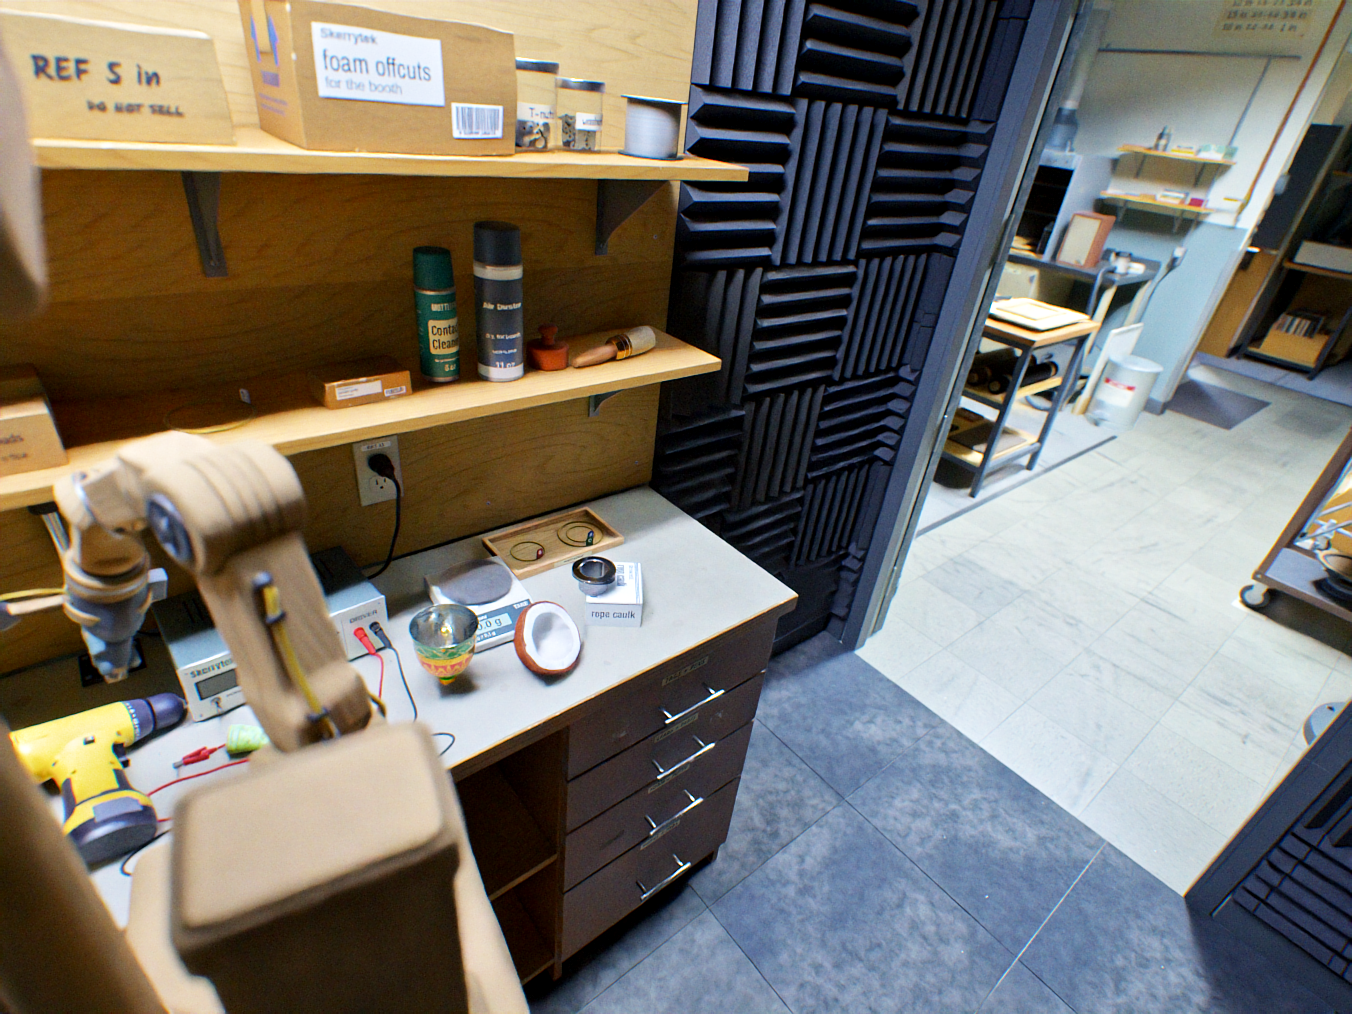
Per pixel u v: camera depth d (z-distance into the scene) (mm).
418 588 1161
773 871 1691
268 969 283
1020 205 1761
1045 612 2725
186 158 634
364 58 696
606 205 1148
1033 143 1680
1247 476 4091
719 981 1469
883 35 1344
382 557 1207
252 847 282
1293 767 1496
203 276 860
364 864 283
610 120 1102
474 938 604
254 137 749
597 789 1157
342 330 993
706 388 1485
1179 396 5263
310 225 908
